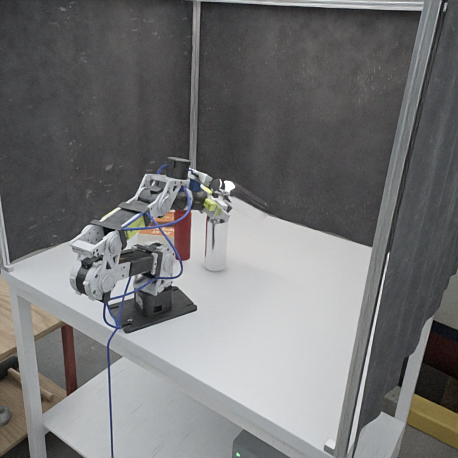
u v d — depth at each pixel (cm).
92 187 168.0
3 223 138.9
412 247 81.4
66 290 135.6
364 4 147.7
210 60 188.9
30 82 137.8
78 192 161.9
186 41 186.9
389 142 157.8
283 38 168.8
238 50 180.6
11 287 146.2
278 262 157.6
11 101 134.9
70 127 151.9
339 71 160.4
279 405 100.5
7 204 142.1
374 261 73.1
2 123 134.2
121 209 110.5
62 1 138.7
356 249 169.8
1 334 168.5
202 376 106.9
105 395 183.7
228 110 191.9
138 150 179.5
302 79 168.4
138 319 123.1
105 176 169.9
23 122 139.7
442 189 87.2
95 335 127.2
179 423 173.3
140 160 182.1
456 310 193.1
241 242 169.7
